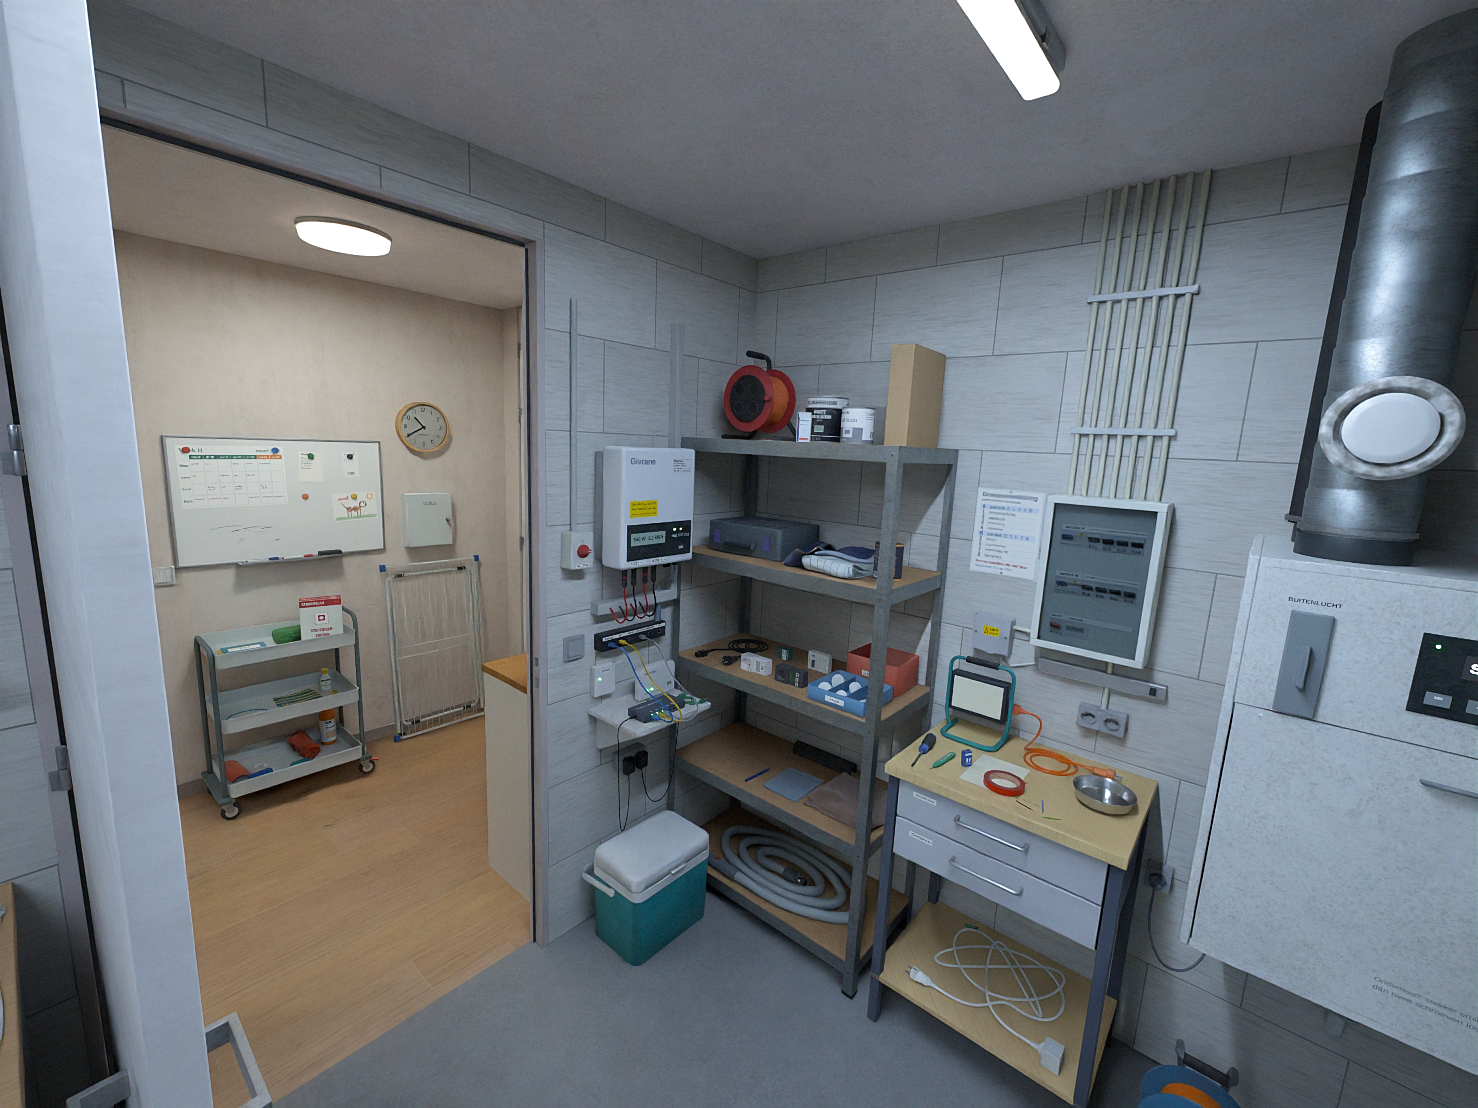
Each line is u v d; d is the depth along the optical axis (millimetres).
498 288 3273
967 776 1777
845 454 1869
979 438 2047
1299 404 1538
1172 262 1673
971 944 2088
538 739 2080
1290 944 1210
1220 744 1251
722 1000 2028
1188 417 1684
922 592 2027
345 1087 1708
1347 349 1157
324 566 3293
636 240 2079
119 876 520
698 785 2737
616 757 2310
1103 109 1343
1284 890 1208
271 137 1329
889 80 1274
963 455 2086
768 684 2184
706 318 2373
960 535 2120
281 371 3035
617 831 2402
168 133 1233
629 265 2072
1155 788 1773
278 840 2704
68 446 457
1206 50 1137
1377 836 1115
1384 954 1125
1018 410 1961
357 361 3274
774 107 1396
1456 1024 1074
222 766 2768
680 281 2249
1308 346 1518
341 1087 1708
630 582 2272
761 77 1284
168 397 2742
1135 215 1696
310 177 1421
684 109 1422
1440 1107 1500
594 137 1575
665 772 2562
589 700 2205
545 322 1871
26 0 414
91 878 1030
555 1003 1990
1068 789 1735
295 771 2963
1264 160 1533
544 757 2092
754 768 2434
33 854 1212
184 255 2716
